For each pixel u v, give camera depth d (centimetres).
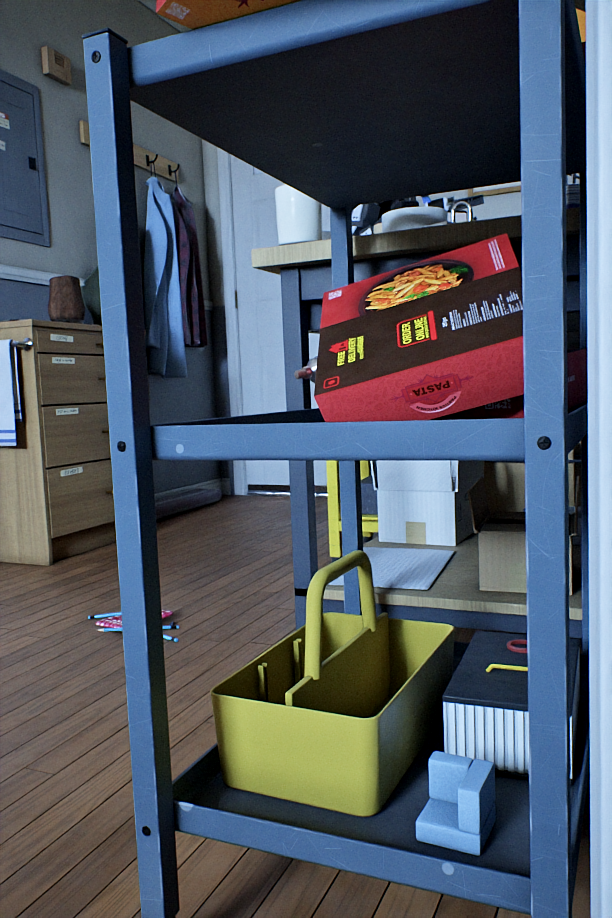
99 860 90.2
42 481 248.9
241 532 297.3
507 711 78.1
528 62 49.6
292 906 80.8
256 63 62.0
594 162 38.3
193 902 82.1
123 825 97.4
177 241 353.3
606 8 36.5
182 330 352.3
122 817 99.3
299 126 77.2
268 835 67.6
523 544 125.1
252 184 385.7
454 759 70.8
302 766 74.1
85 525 267.5
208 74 63.7
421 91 69.3
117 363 65.5
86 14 312.0
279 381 391.4
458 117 76.5
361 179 97.8
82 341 265.9
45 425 249.4
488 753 79.3
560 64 48.9
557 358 50.8
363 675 91.7
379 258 123.5
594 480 41.8
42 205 288.3
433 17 55.4
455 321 71.1
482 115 76.2
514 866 64.3
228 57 61.4
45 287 290.5
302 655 95.5
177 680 146.0
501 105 73.6
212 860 89.3
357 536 117.9
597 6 36.8
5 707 136.5
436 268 80.9
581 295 101.0
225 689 81.0
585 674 105.1
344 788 72.4
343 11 57.0
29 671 154.2
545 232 50.3
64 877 87.3
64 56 295.8
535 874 55.2
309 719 72.8
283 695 92.5
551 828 54.3
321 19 57.8
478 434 56.2
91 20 314.9
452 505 163.5
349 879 84.9
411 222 123.7
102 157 63.9
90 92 63.7
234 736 77.1
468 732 79.9
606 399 38.3
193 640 169.3
